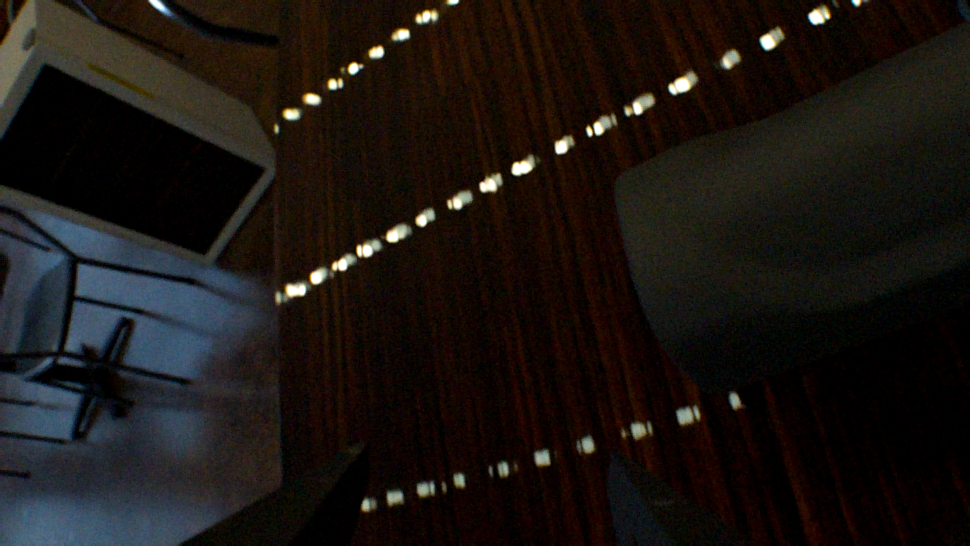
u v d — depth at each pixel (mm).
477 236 382
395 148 449
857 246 195
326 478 116
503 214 376
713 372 225
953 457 220
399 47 482
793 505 247
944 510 217
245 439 1895
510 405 336
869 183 190
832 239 197
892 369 240
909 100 187
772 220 204
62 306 1908
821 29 296
